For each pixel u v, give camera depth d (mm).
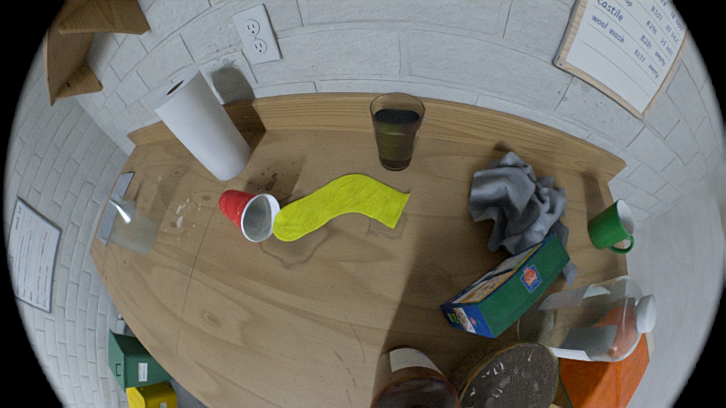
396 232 320
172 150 500
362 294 281
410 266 294
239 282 296
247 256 317
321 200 352
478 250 294
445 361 225
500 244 260
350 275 295
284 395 209
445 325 250
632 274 426
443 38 232
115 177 698
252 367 229
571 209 304
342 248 315
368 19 227
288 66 317
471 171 362
